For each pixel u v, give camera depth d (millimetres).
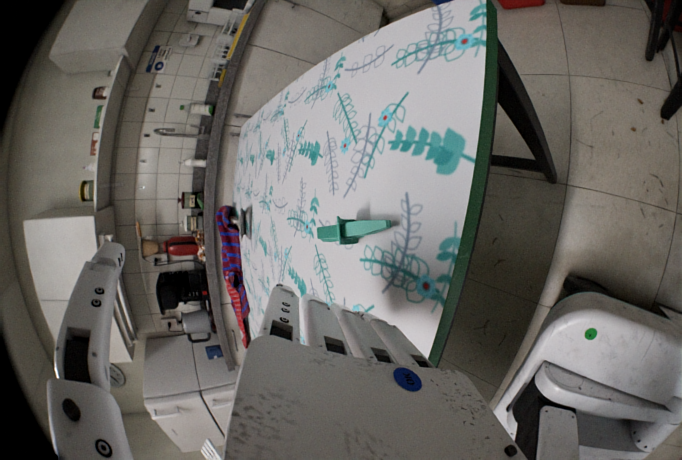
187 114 868
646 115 374
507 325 802
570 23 473
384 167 174
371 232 164
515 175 773
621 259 503
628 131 443
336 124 221
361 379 54
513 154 770
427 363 92
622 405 208
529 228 747
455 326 970
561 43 536
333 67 230
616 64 402
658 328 224
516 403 401
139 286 821
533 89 672
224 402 792
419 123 149
